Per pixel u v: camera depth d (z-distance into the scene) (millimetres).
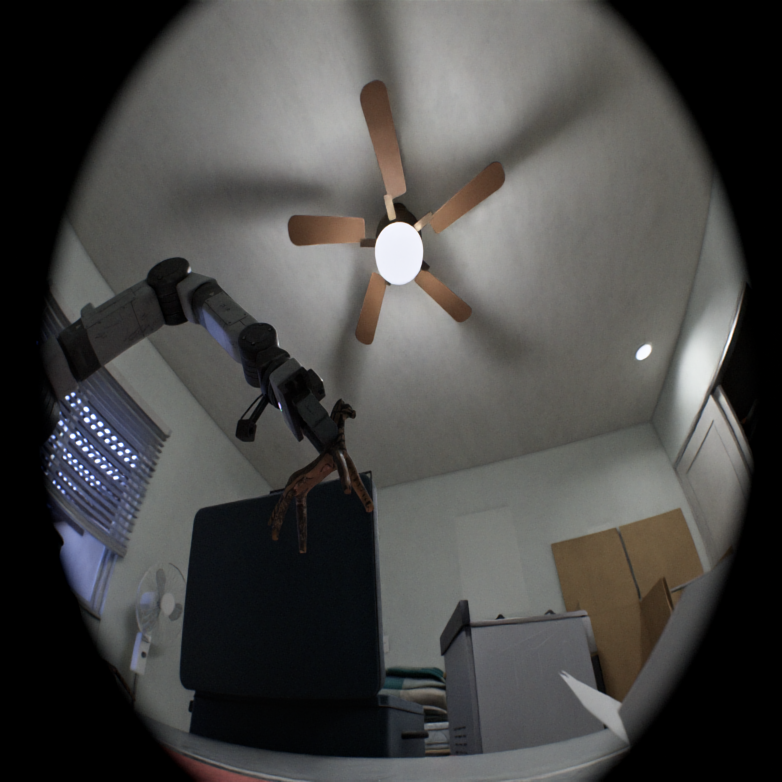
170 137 1600
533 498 3189
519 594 2778
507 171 1789
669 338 2525
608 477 3043
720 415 2097
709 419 2244
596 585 2571
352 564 802
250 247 2024
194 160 1688
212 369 2636
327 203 1882
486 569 2982
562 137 1670
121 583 1865
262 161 1724
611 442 3213
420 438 3248
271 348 554
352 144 1697
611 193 1842
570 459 3271
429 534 3332
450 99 1575
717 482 2198
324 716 728
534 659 1251
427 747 1788
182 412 2670
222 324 593
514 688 1193
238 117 1581
